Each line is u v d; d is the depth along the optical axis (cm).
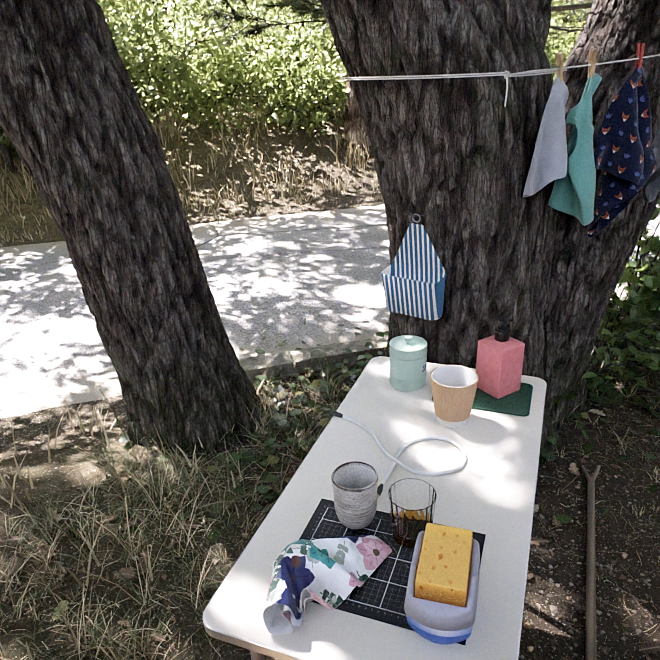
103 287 206.2
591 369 281.1
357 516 100.6
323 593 91.1
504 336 137.6
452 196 169.1
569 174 166.4
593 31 206.0
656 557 183.4
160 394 220.9
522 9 162.9
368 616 88.2
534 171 162.6
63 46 177.5
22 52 173.2
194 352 219.7
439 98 158.1
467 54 154.1
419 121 164.0
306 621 88.3
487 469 118.2
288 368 293.7
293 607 85.2
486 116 157.6
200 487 198.7
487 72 155.8
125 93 191.6
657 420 248.8
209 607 91.2
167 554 180.4
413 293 175.1
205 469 220.2
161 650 154.5
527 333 193.1
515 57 158.3
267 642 85.4
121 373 222.8
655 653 154.0
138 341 212.5
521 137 165.8
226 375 232.0
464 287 180.4
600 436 240.3
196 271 216.8
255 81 762.8
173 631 159.6
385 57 160.3
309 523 106.1
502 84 157.9
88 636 151.3
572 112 162.2
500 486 113.5
